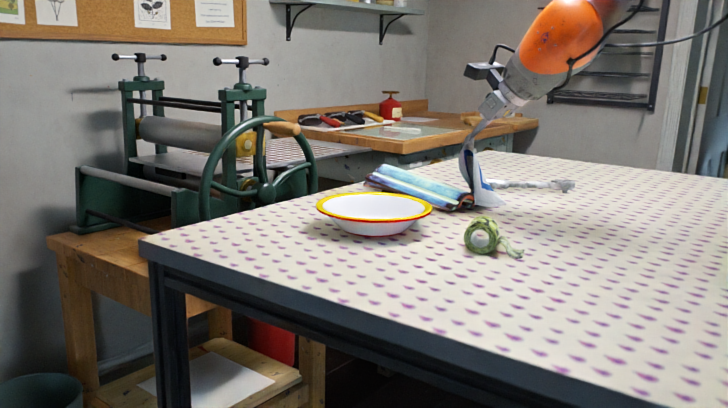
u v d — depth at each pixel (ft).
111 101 6.157
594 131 8.973
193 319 7.483
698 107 8.957
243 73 4.960
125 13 6.066
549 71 3.829
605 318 2.646
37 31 5.455
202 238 3.613
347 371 7.616
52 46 5.617
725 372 2.213
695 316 2.690
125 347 6.799
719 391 2.085
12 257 5.674
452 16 10.003
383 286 2.944
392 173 4.893
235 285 3.143
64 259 5.519
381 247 3.530
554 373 2.197
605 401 2.106
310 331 2.934
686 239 3.840
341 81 8.837
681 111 8.282
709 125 9.377
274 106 7.902
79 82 5.870
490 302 2.786
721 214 4.487
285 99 8.032
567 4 3.653
